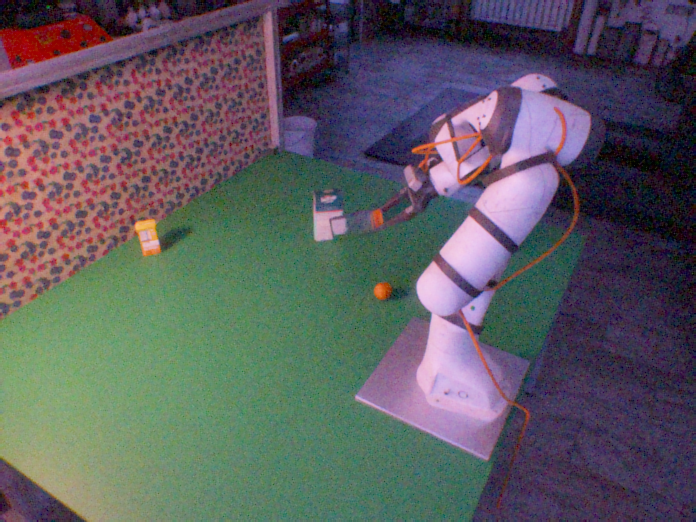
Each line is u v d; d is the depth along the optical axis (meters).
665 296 2.879
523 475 2.035
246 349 1.430
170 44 1.713
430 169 1.464
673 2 5.835
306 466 1.162
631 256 3.161
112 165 1.664
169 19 3.761
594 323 2.703
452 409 1.263
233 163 2.166
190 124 1.896
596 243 3.260
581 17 6.202
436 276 1.059
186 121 1.875
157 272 1.681
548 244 1.840
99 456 1.172
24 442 1.196
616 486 2.006
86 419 1.247
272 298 1.593
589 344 2.586
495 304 1.590
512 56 6.233
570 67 5.950
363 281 1.664
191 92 1.853
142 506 1.085
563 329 2.665
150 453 1.180
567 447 2.134
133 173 1.745
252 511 1.081
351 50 6.304
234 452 1.186
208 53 1.866
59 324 1.491
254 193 2.075
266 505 1.092
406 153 4.137
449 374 1.243
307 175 2.197
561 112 0.913
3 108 1.333
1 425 1.230
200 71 1.859
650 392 2.361
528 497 1.966
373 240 1.840
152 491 1.111
